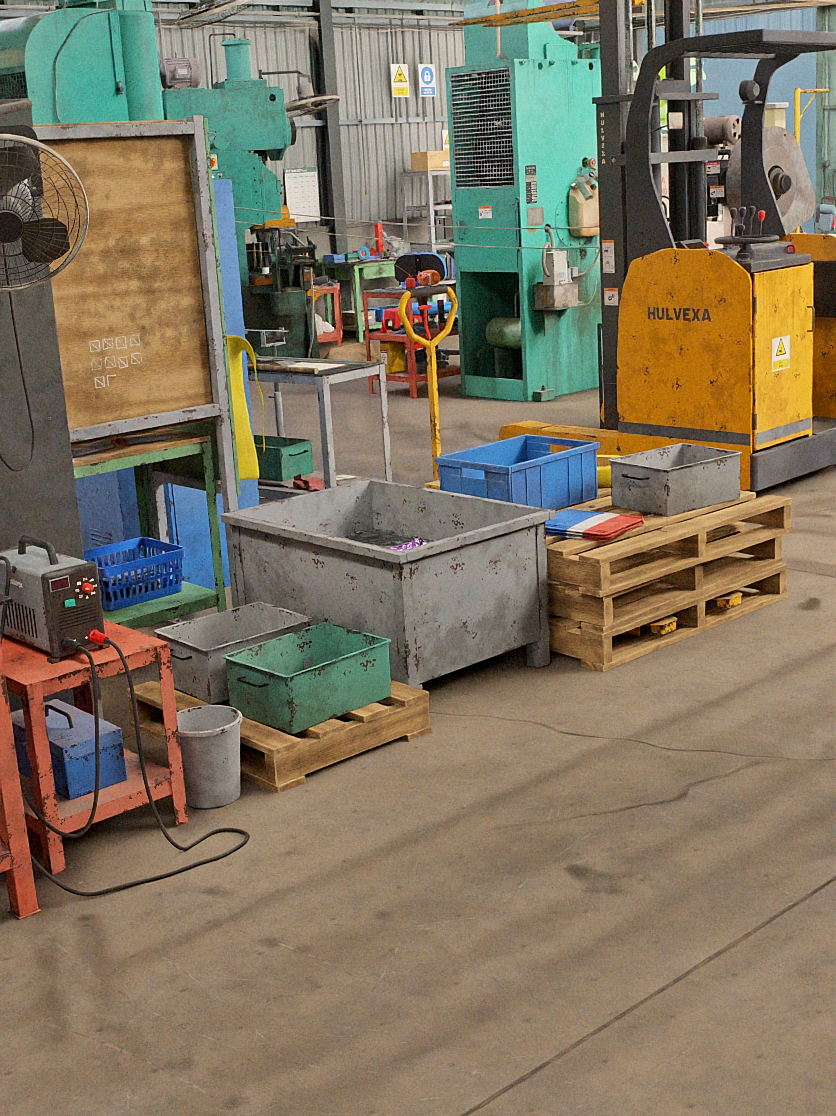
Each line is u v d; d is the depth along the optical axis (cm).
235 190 1293.8
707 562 575.3
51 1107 279.9
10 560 389.1
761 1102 268.7
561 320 1079.3
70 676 370.8
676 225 811.6
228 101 1274.5
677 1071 279.5
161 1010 311.1
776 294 704.7
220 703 492.0
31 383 412.7
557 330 1078.1
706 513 583.9
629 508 554.0
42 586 373.0
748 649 513.2
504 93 1068.1
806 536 656.3
